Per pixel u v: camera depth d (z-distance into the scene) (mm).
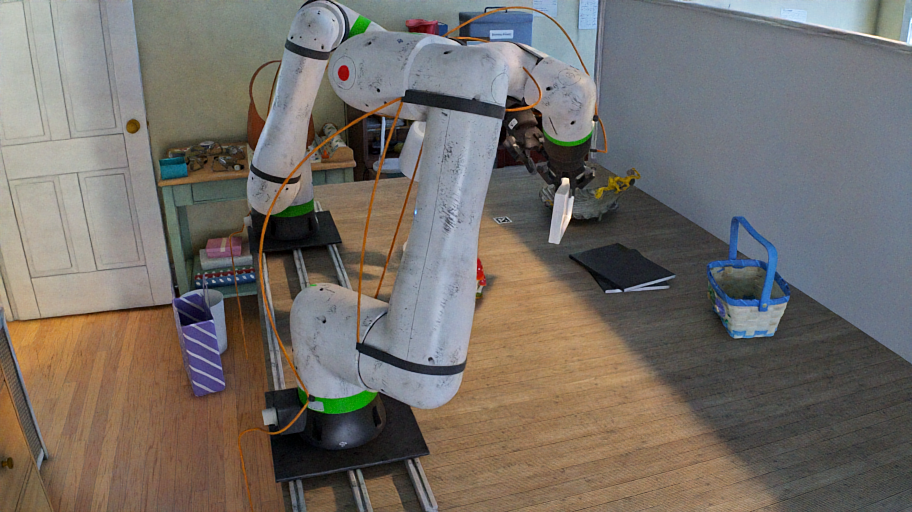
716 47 1939
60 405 2699
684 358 1460
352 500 1082
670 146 2233
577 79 1317
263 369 2986
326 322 1072
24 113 2938
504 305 1671
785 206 1762
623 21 2398
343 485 1113
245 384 2881
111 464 2396
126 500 2236
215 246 3401
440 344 987
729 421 1262
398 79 974
